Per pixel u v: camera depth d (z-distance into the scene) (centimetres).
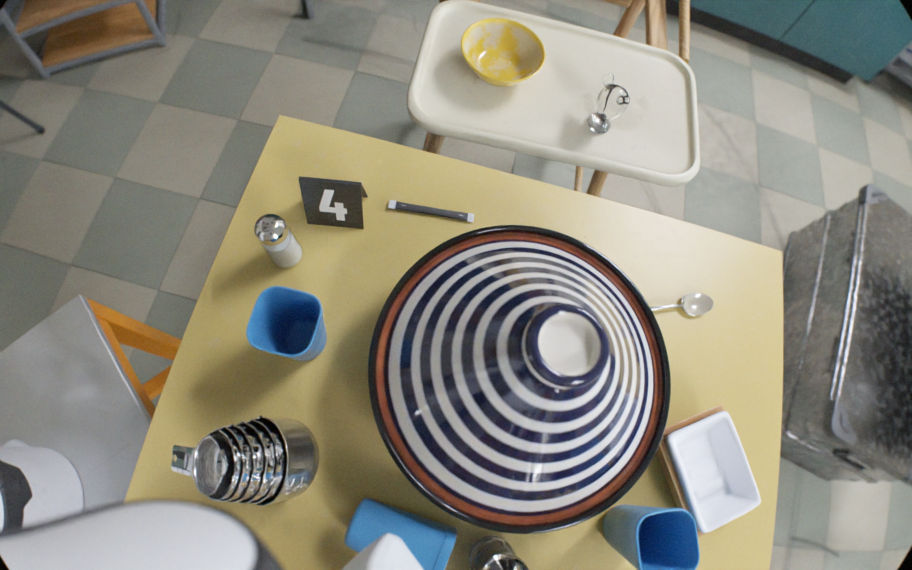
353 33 160.2
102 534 12.1
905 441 97.3
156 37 145.6
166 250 128.1
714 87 172.0
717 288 59.4
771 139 167.2
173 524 13.6
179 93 145.1
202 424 47.5
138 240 128.0
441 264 48.6
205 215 132.7
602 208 61.3
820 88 181.6
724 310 58.5
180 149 138.6
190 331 50.4
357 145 60.2
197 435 47.1
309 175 58.1
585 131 64.6
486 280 43.1
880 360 103.5
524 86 66.0
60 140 135.3
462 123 62.7
